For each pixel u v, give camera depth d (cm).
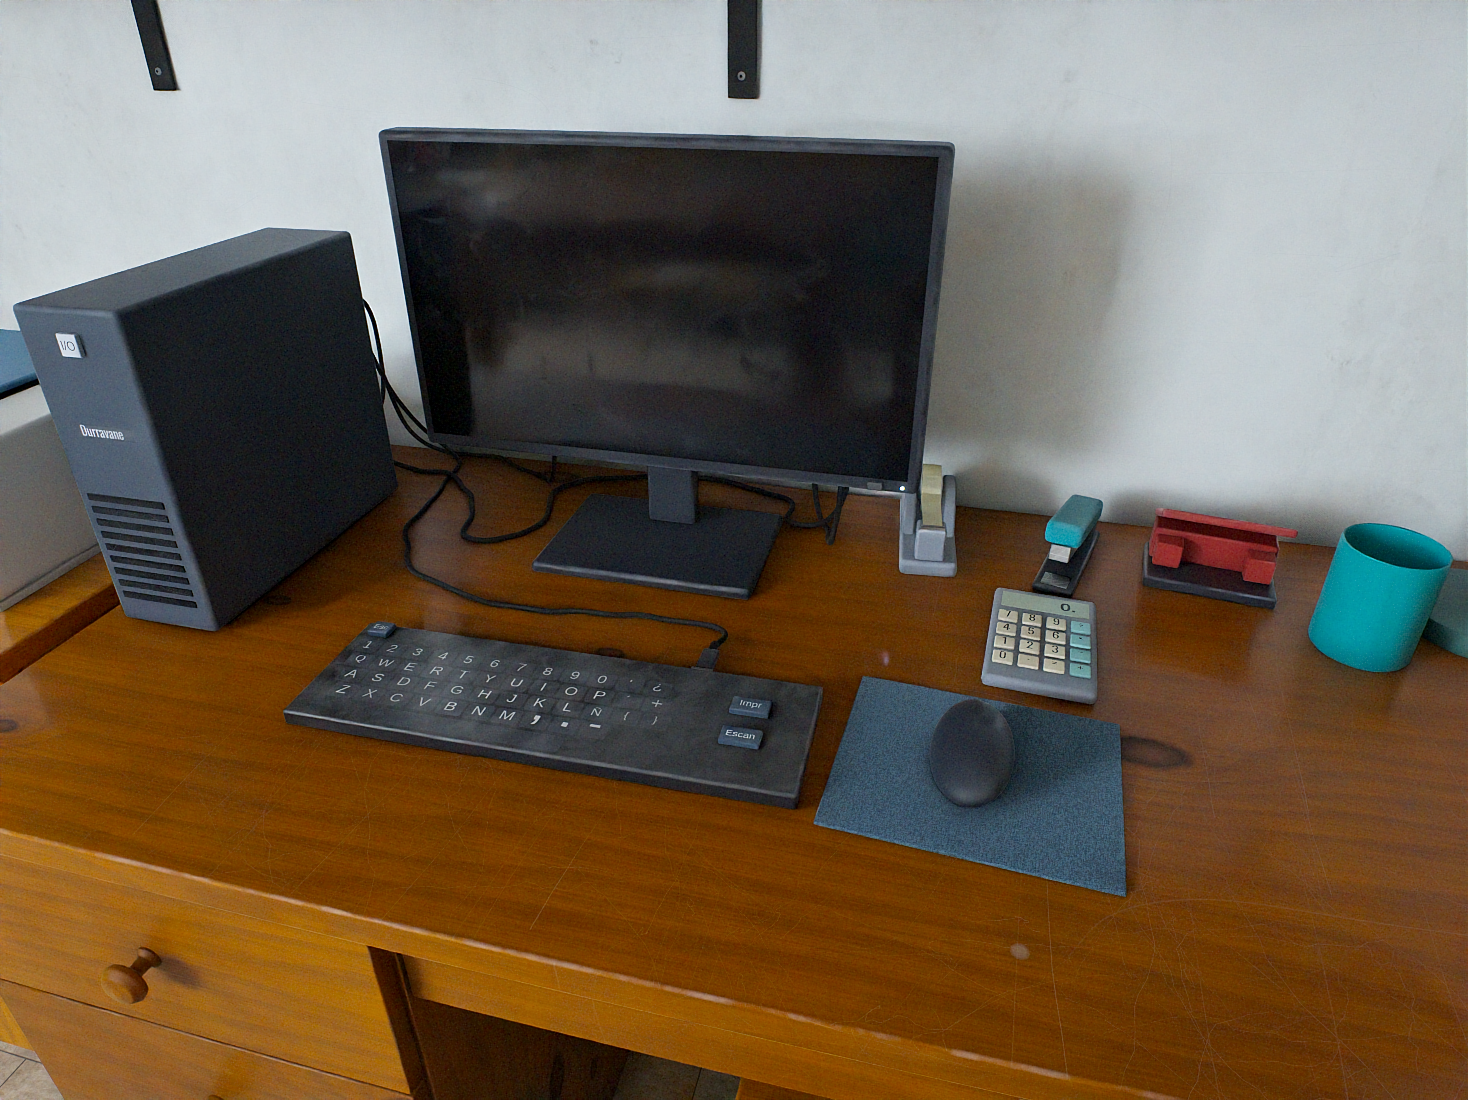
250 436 83.8
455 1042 74.6
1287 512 98.6
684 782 66.1
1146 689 76.7
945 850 61.6
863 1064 57.4
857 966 54.4
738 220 78.9
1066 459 101.7
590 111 96.5
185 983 69.3
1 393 97.2
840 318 80.8
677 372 86.9
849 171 75.0
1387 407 91.4
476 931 56.5
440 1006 71.4
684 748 68.5
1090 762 68.8
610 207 81.0
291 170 107.6
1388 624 76.2
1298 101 81.4
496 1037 82.6
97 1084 82.4
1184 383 95.0
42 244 120.9
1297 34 79.2
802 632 83.8
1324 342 90.0
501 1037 83.7
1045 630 81.9
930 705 74.5
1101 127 86.1
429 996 65.6
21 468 86.6
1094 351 95.7
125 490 77.1
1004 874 60.2
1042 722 72.7
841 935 56.3
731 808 65.3
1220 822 64.0
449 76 98.2
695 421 88.8
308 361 90.1
